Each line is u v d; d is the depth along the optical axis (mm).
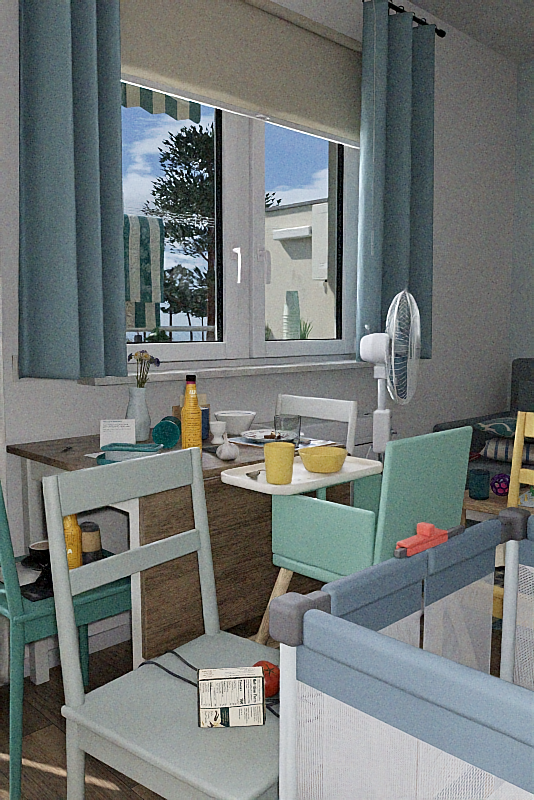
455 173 3739
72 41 1948
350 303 3246
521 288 4232
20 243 1981
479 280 4003
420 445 1414
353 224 3217
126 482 1325
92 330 2007
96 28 1909
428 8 3408
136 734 1113
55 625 1650
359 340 2931
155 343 2498
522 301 4234
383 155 2858
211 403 2656
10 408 2099
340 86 2967
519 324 4259
